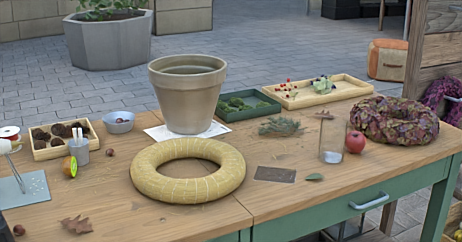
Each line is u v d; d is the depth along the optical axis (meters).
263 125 1.451
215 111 1.583
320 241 1.828
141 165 1.133
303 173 1.211
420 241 1.628
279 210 1.060
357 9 8.089
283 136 1.428
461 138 1.422
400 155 1.310
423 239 1.613
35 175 1.161
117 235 0.944
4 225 0.838
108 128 1.426
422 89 1.827
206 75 1.317
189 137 1.297
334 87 1.852
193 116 1.383
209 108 1.401
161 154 1.221
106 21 4.646
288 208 1.072
